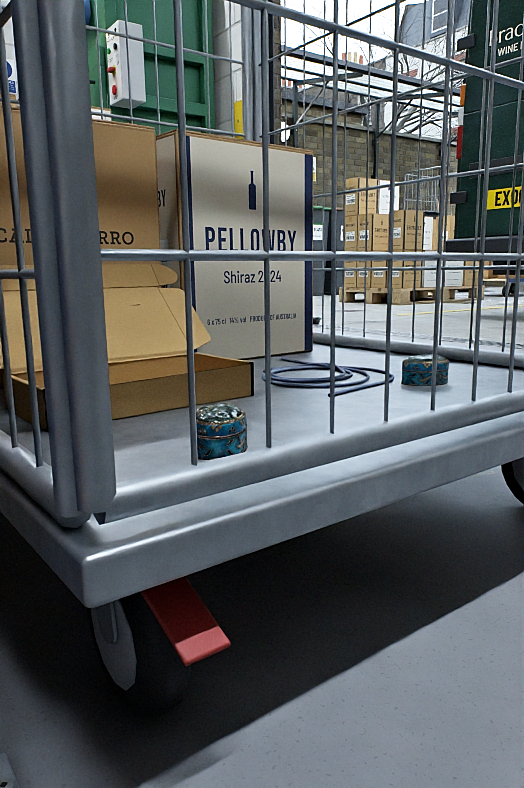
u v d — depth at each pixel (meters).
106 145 0.795
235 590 0.619
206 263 0.906
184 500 0.347
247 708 0.452
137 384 0.605
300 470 0.399
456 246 3.874
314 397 0.690
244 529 0.368
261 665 0.501
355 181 5.661
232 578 0.643
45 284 0.307
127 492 0.325
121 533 0.337
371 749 0.412
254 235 0.956
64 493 0.329
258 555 0.694
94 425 0.306
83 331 0.296
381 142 8.693
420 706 0.451
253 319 0.980
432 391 0.483
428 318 3.949
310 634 0.542
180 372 0.770
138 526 0.346
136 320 0.766
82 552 0.316
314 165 8.071
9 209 0.734
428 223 5.998
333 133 0.382
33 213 0.302
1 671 0.497
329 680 0.481
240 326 0.965
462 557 0.683
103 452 0.310
